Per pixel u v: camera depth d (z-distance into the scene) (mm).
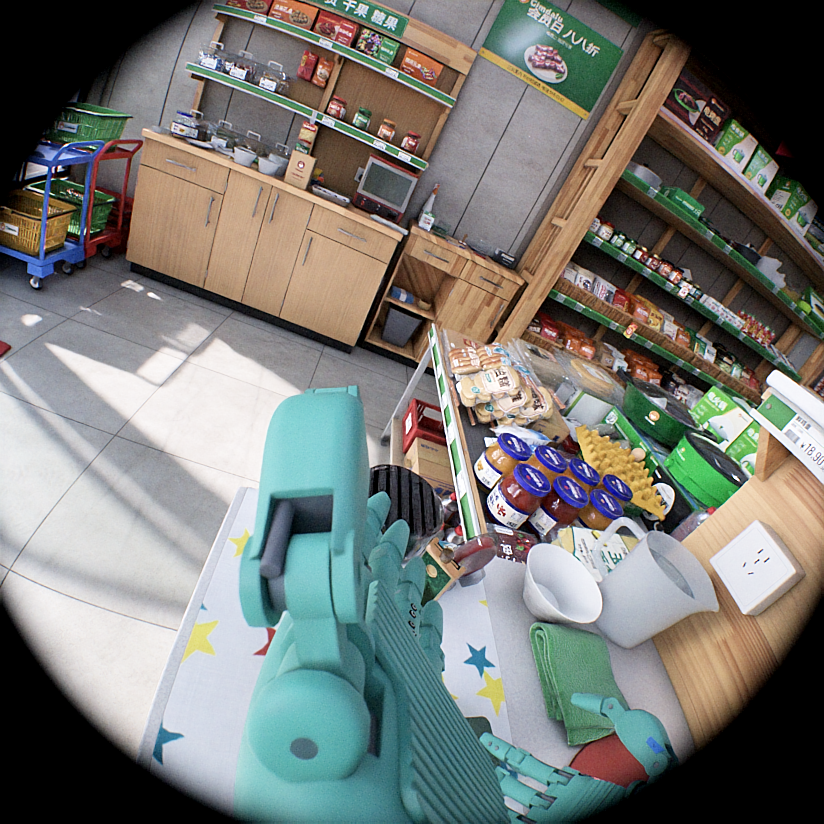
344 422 75
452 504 1325
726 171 2079
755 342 2692
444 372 1341
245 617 56
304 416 76
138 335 1844
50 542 961
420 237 2356
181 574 1082
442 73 2154
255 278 2295
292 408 78
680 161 2438
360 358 2664
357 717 51
